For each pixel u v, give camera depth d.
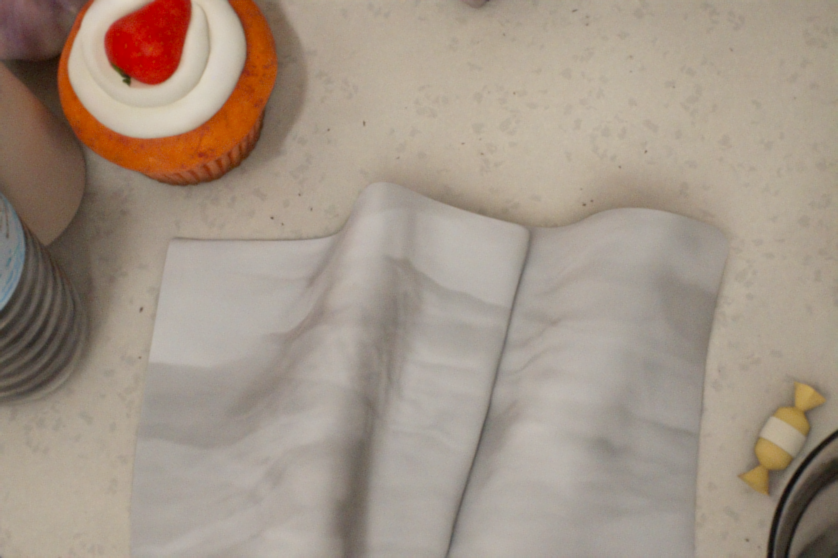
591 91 0.702
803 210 0.681
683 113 0.696
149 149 0.655
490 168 0.696
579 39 0.708
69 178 0.692
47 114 0.679
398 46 0.714
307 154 0.704
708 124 0.694
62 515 0.671
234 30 0.653
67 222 0.701
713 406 0.662
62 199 0.690
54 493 0.674
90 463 0.676
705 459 0.657
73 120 0.664
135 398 0.682
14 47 0.701
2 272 0.588
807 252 0.676
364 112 0.707
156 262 0.696
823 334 0.666
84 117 0.659
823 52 0.698
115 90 0.646
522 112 0.702
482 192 0.693
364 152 0.702
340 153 0.703
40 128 0.665
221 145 0.658
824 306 0.669
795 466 0.653
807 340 0.666
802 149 0.688
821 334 0.667
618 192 0.689
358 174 0.700
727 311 0.672
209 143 0.656
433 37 0.714
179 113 0.646
